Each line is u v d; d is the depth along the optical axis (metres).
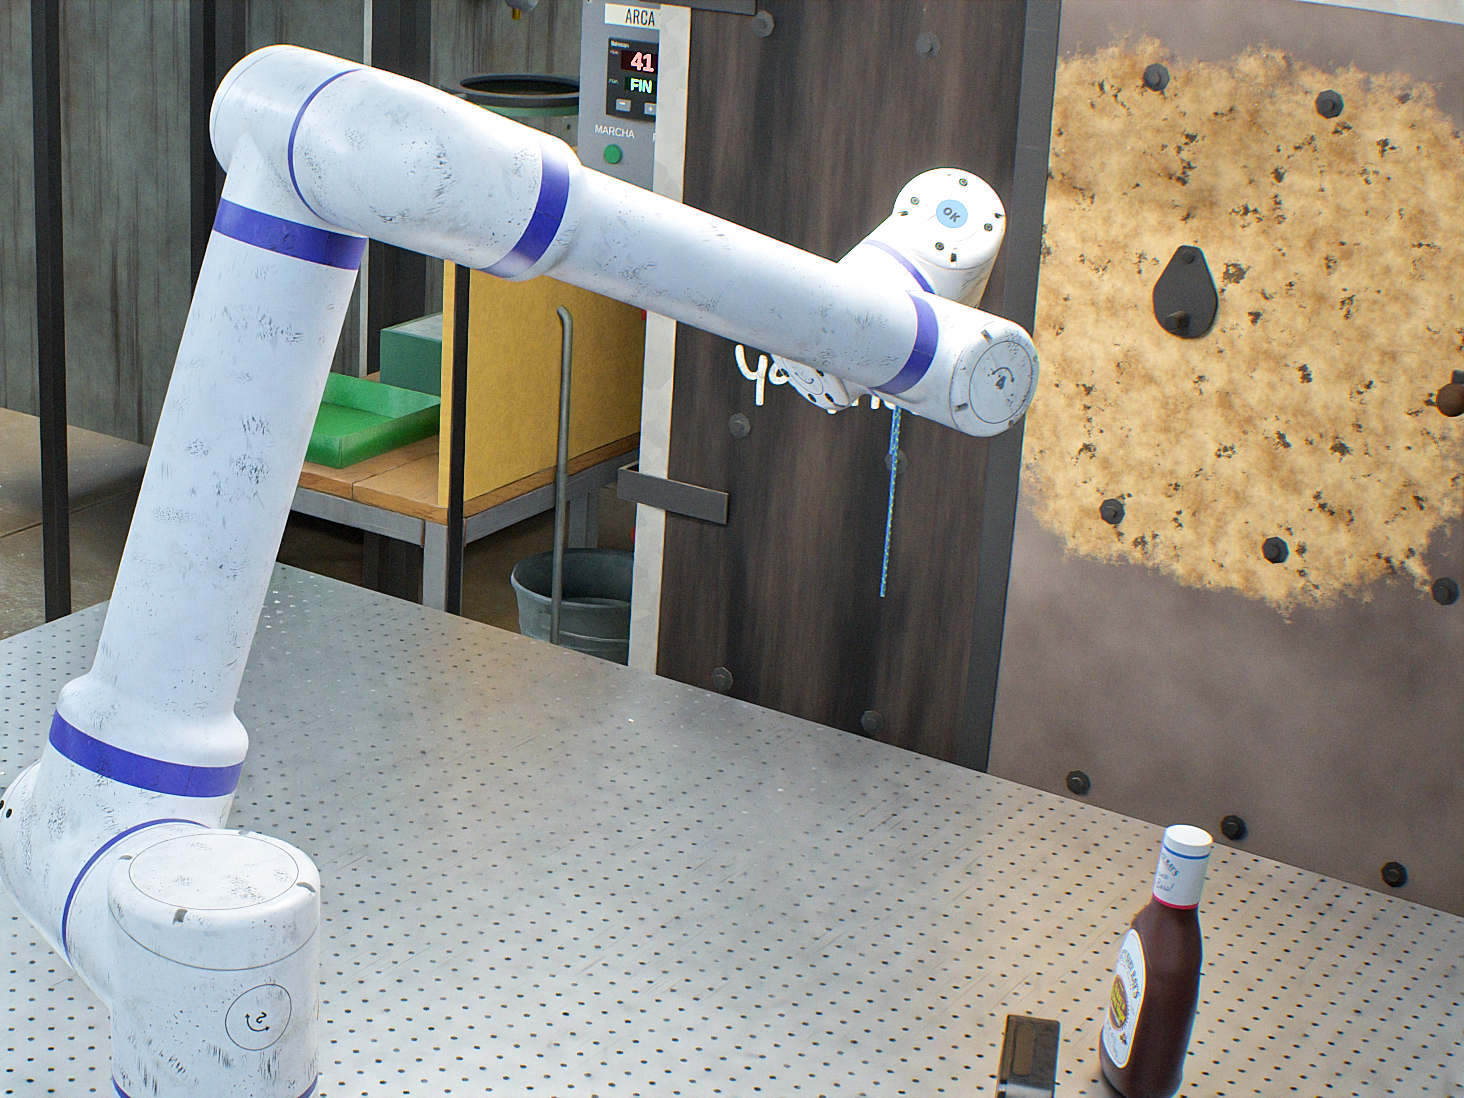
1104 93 2.723
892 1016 2.279
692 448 3.215
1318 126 2.572
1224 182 2.660
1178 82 2.663
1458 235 2.502
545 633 4.232
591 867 2.566
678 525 3.261
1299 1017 2.259
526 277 1.876
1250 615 2.775
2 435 6.679
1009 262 2.854
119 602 2.001
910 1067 2.194
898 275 2.195
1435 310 2.540
